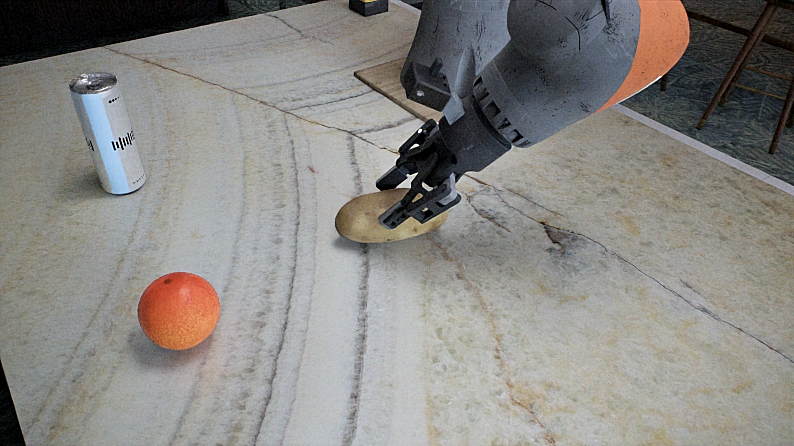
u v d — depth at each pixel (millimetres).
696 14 3103
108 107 728
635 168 898
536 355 614
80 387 567
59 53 3082
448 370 596
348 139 939
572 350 621
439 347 618
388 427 544
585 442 538
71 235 739
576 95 564
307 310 653
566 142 952
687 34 559
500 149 634
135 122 961
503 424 550
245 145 916
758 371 607
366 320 644
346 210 710
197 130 947
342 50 1212
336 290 678
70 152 886
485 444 533
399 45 1242
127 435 530
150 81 1077
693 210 819
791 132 2660
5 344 604
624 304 675
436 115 988
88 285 673
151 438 528
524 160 907
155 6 3302
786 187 876
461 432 542
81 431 531
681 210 818
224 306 654
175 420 543
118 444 523
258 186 833
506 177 869
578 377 594
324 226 768
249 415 549
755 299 688
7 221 757
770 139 2605
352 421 548
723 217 809
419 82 587
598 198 835
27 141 906
